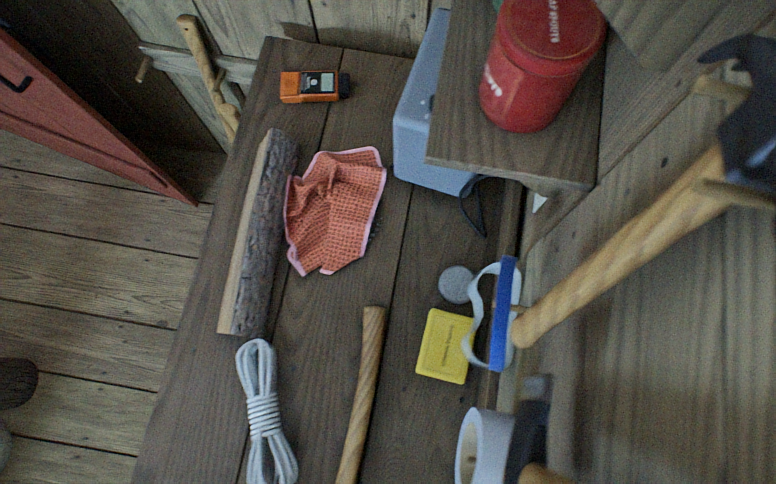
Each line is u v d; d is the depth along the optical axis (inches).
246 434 34.76
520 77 18.67
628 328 14.56
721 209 9.47
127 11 47.45
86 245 73.80
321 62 43.27
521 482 14.94
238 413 35.12
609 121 21.69
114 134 52.95
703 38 14.79
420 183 38.50
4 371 62.90
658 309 13.00
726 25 13.68
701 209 9.64
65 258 73.16
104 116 72.26
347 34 45.00
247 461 34.26
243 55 51.07
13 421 66.85
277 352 36.35
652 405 12.47
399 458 34.52
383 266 38.31
